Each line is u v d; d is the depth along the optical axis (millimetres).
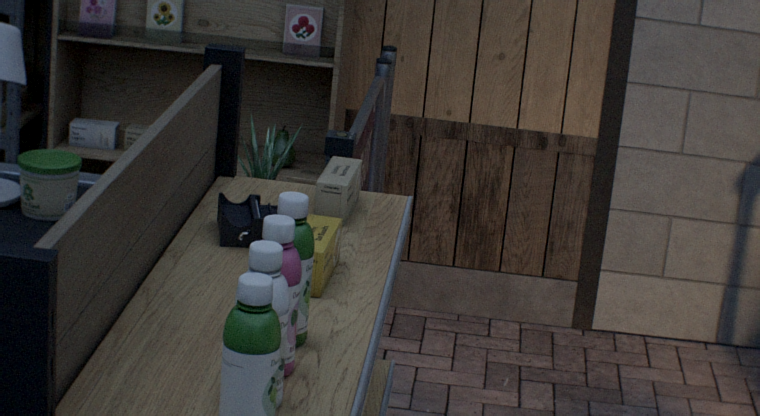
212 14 4569
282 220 1639
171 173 2049
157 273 1951
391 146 4882
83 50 4864
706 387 4616
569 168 4847
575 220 4895
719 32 4670
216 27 4580
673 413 4408
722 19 4657
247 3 4549
